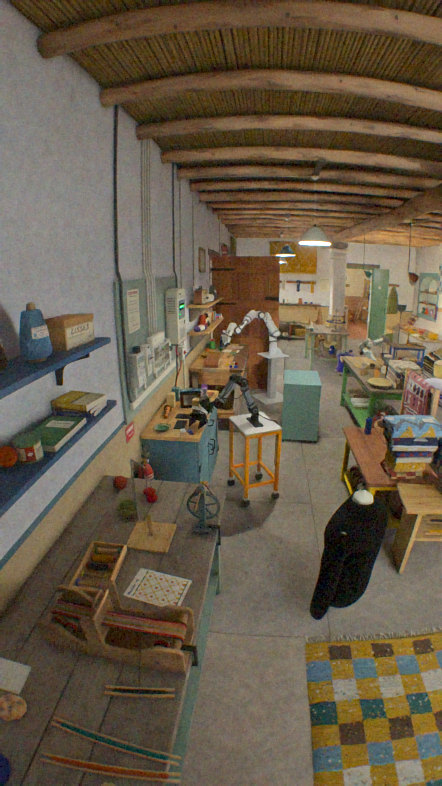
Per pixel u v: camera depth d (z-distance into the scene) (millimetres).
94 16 846
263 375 5600
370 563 1726
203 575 1229
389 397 3497
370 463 2482
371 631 1660
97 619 863
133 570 1238
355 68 1249
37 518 1251
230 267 5167
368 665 1448
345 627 1709
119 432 2114
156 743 627
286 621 1785
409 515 2039
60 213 1315
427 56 1014
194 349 4362
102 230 1726
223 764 1009
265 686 1397
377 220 4379
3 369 973
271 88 1390
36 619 967
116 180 1766
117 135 1681
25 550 1153
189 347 4067
